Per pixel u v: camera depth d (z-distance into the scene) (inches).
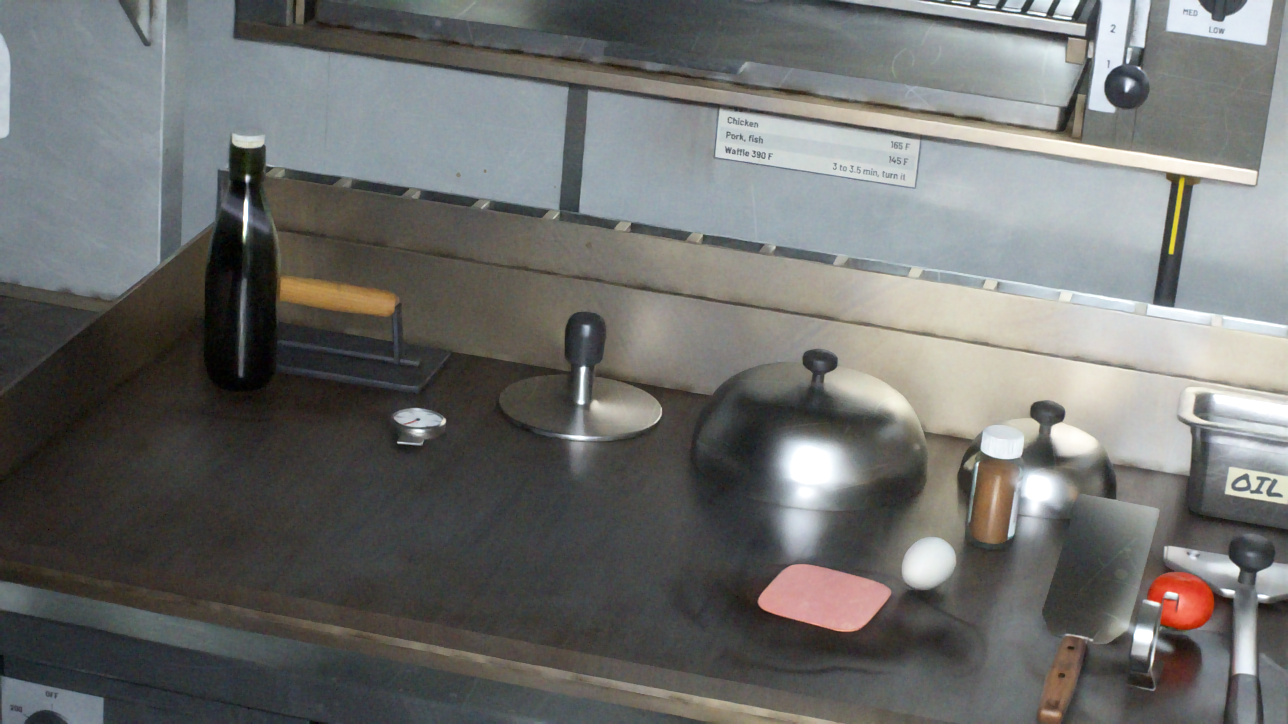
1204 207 107.82
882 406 101.44
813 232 112.26
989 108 89.22
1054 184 109.05
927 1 88.53
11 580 90.73
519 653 87.78
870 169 110.73
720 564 94.37
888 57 96.22
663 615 90.24
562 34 92.04
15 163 112.85
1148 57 86.67
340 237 111.47
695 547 95.52
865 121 89.72
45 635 85.52
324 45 93.58
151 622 85.95
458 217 109.88
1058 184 109.01
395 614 88.63
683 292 108.54
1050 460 100.69
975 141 89.01
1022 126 89.19
